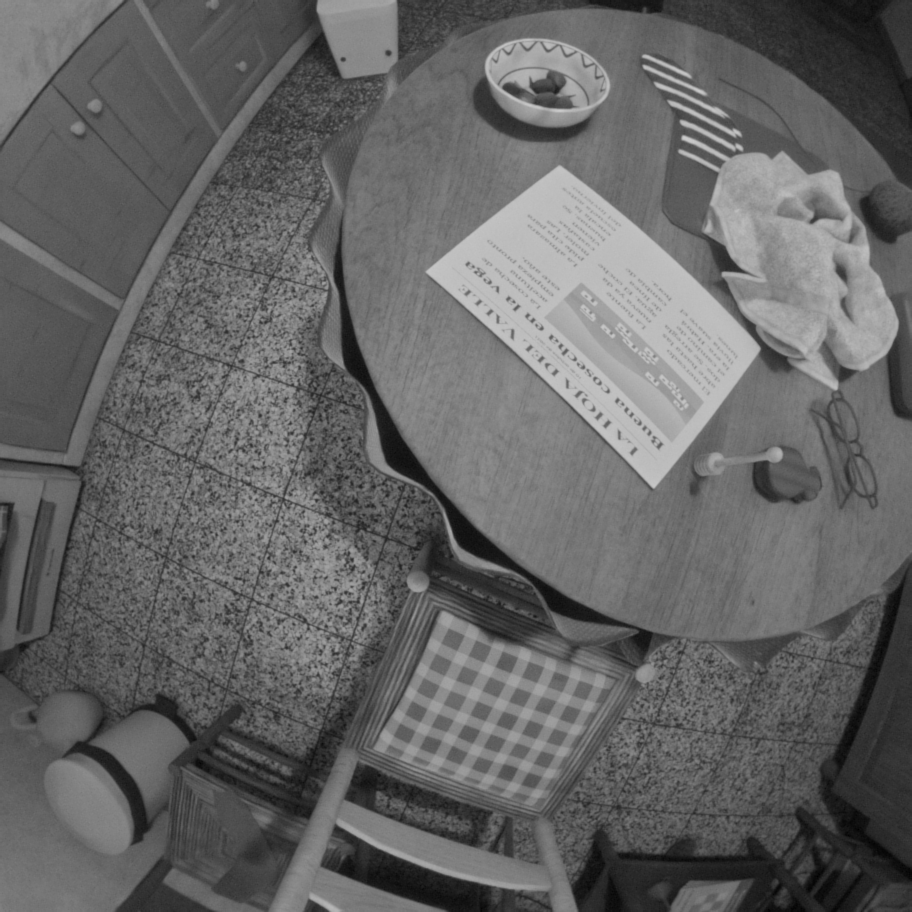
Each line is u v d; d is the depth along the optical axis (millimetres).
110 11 571
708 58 451
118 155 840
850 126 444
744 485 371
